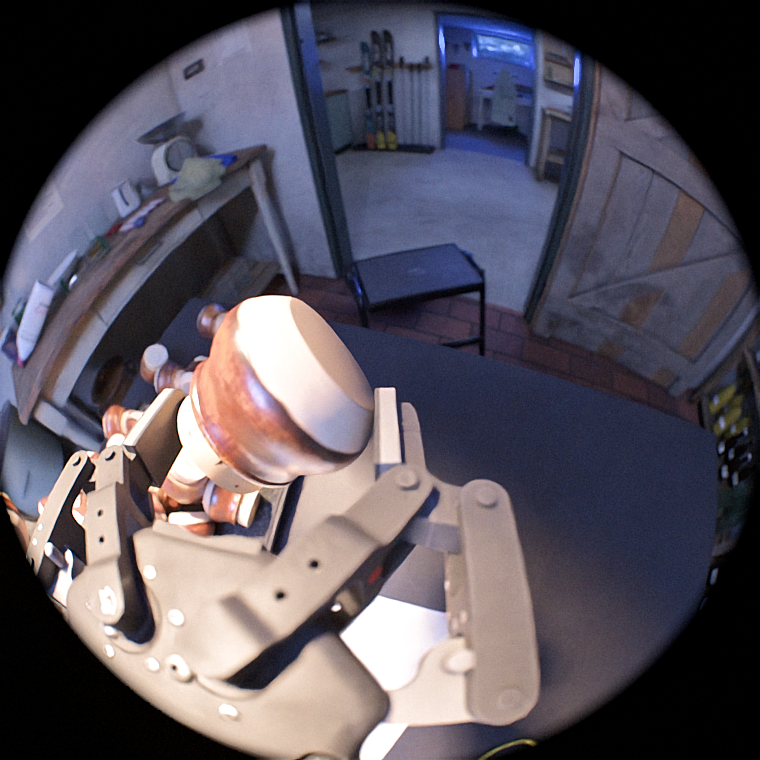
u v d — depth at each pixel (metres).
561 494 0.372
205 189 0.741
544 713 0.183
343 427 0.092
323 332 0.114
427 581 0.337
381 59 1.865
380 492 0.069
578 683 0.202
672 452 0.364
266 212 1.161
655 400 1.121
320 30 1.477
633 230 0.711
